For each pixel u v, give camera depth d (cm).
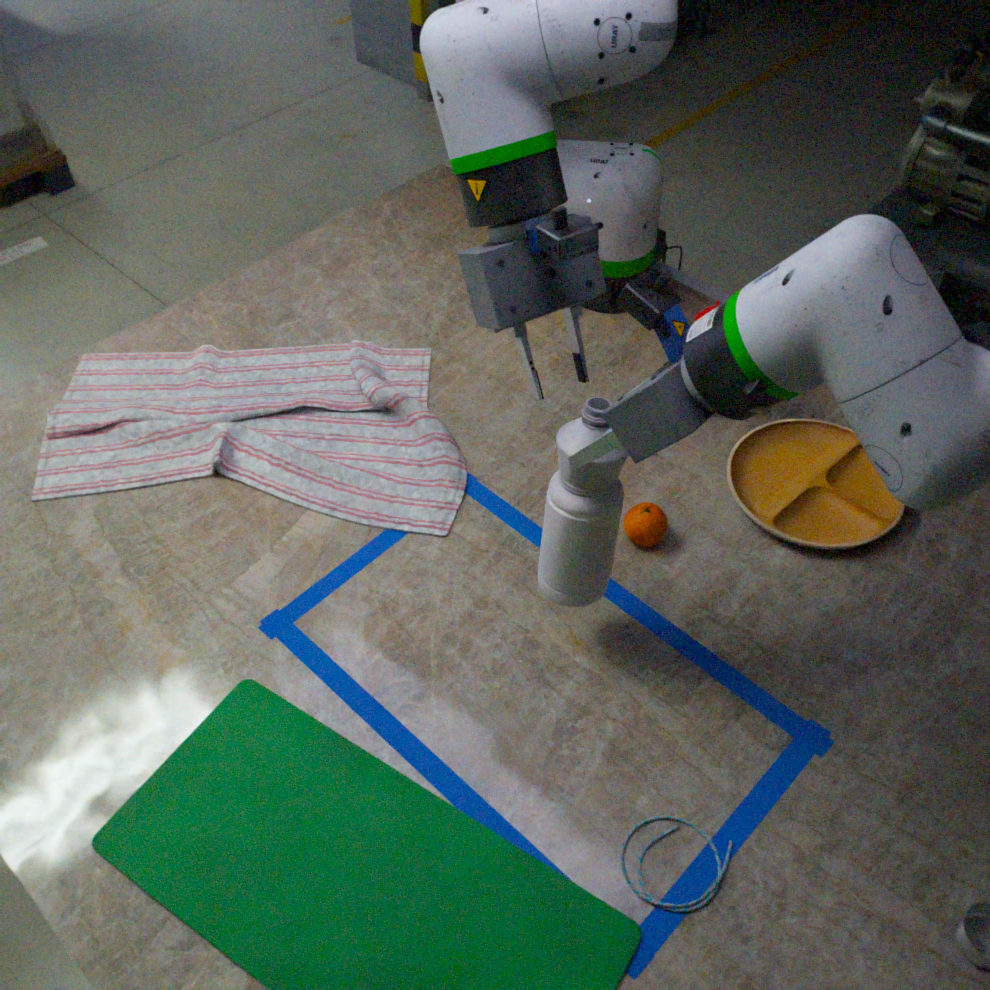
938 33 427.1
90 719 113.0
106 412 144.8
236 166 363.1
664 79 403.1
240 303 166.1
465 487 136.3
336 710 113.1
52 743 111.0
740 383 81.3
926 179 230.8
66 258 325.0
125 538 131.4
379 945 95.1
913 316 71.6
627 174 146.4
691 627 119.8
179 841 102.6
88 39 442.0
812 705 112.2
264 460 139.4
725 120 378.7
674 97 392.3
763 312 77.4
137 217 341.0
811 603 121.8
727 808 104.1
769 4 451.9
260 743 110.0
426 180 191.7
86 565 128.4
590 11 81.6
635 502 133.7
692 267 313.9
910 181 235.0
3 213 344.6
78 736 111.5
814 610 121.1
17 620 122.7
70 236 333.8
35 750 110.5
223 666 117.4
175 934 96.6
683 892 98.3
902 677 114.4
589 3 81.5
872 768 106.8
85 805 105.9
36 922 180.1
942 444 72.0
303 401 145.4
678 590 123.6
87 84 411.5
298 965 94.0
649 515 125.5
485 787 106.3
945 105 215.8
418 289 167.7
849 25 434.6
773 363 78.3
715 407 84.4
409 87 403.2
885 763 107.2
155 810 104.9
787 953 94.2
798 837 101.8
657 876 99.4
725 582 124.3
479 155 88.6
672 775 106.8
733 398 82.9
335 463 136.9
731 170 353.6
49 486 137.6
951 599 121.7
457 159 90.4
